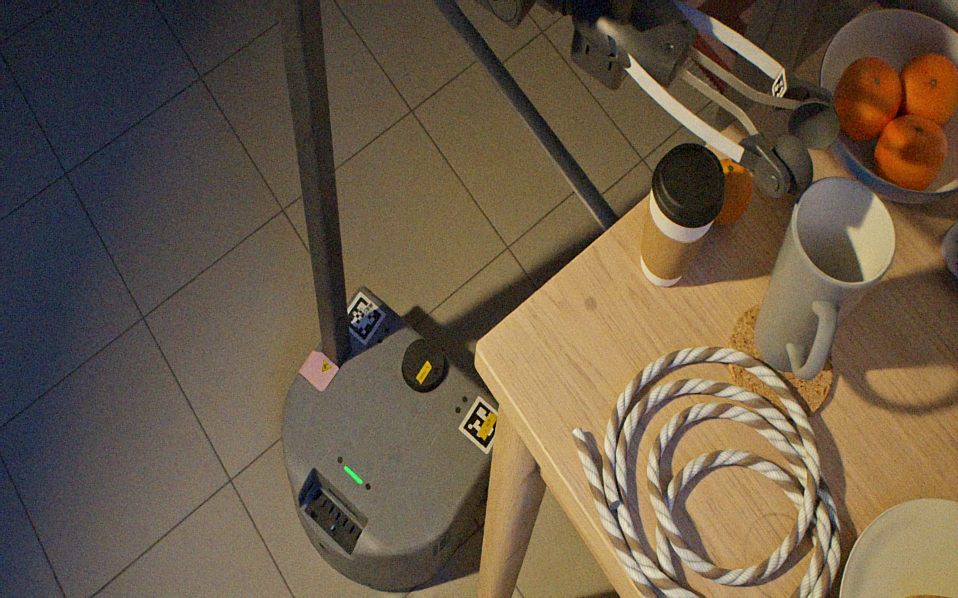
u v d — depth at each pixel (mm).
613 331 886
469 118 1907
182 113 1918
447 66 1951
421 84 1936
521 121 1903
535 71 1944
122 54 1969
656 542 818
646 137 1888
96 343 1748
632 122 1900
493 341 884
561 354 879
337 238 1316
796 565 810
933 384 865
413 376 1519
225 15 2000
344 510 1515
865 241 782
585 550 1609
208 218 1835
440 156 1877
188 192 1855
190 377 1723
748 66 1225
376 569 1493
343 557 1498
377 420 1512
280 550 1614
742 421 848
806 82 746
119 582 1599
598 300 897
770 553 814
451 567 1602
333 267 1349
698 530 822
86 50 1973
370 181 1859
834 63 937
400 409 1518
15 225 1834
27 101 1931
